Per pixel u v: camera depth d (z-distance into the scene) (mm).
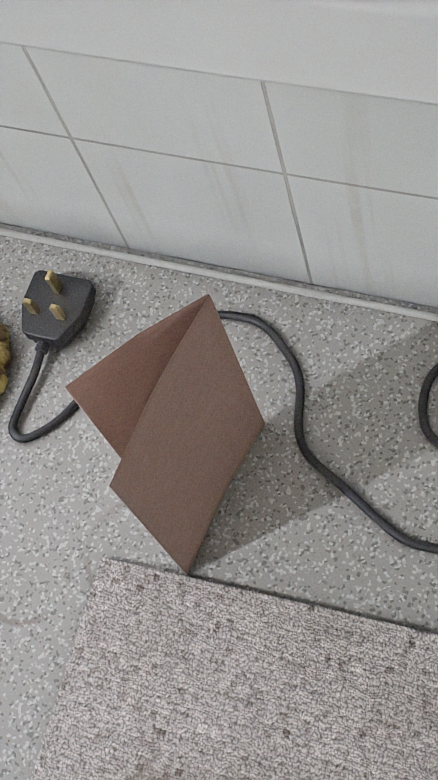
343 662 695
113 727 706
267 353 801
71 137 734
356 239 738
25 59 667
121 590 741
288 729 685
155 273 847
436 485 738
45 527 781
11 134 756
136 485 608
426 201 670
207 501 736
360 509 738
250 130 659
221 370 666
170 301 834
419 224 696
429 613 706
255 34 172
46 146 756
